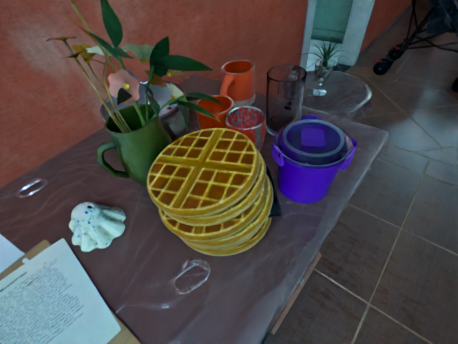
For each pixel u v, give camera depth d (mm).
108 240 426
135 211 471
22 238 454
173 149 416
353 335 926
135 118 462
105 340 325
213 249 378
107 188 520
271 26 1094
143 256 406
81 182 540
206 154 389
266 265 376
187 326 331
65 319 348
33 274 397
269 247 396
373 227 1213
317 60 2512
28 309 362
